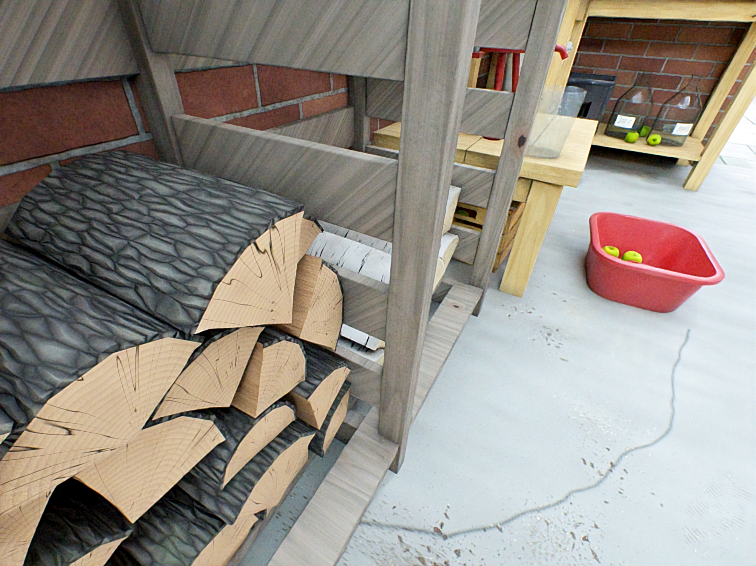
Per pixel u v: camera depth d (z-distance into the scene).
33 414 0.178
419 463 0.672
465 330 0.962
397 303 0.427
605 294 1.081
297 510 0.602
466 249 0.918
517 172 0.756
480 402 0.783
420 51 0.275
